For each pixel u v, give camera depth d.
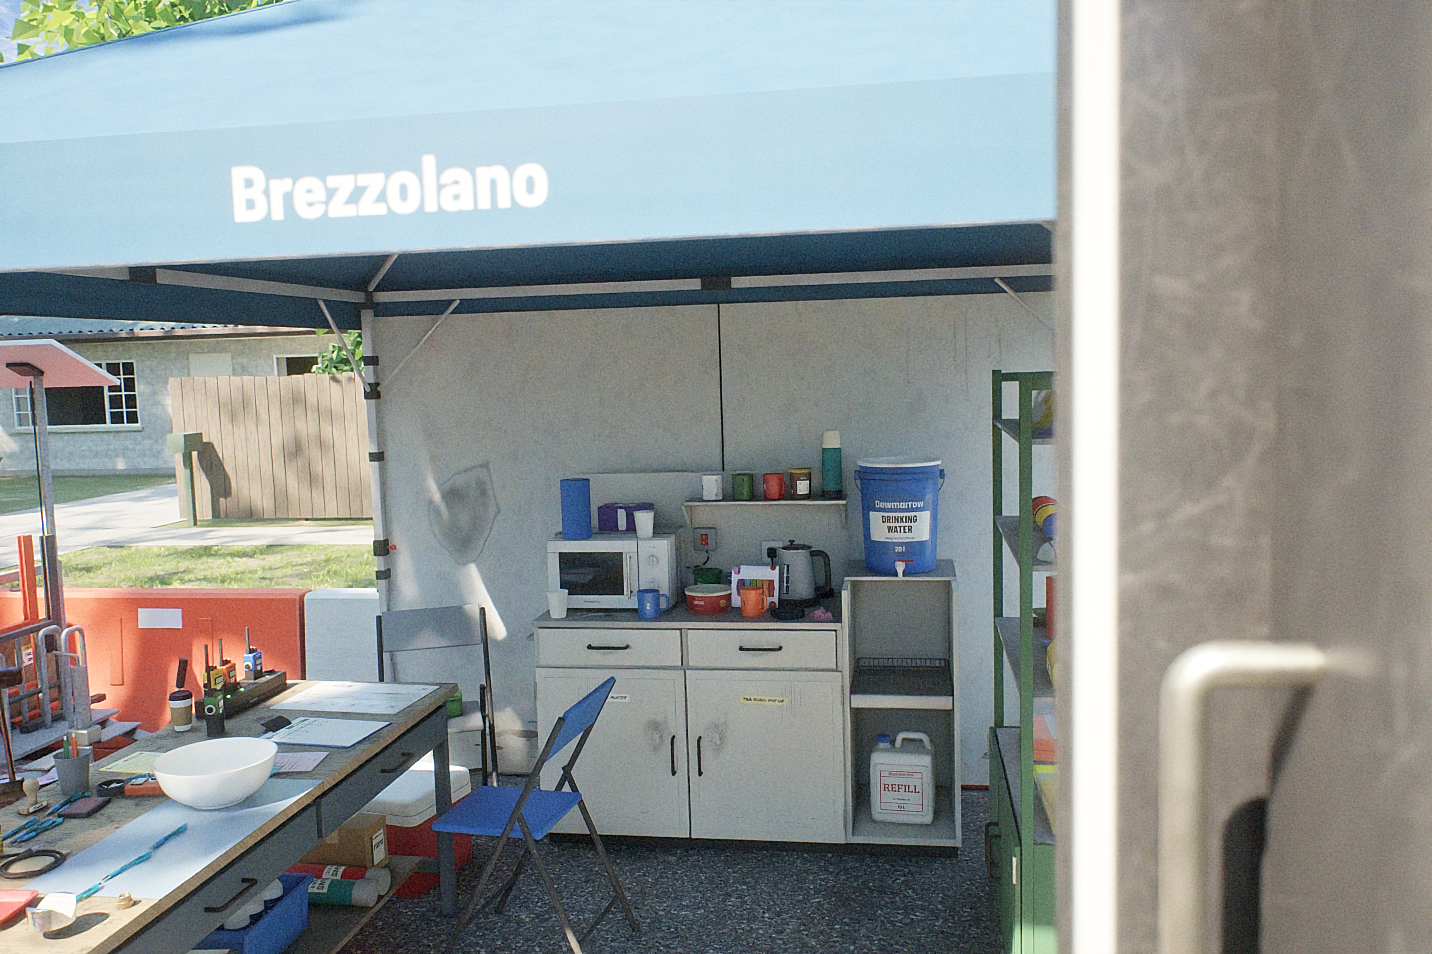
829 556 4.623
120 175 1.779
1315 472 0.388
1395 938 0.336
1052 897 3.023
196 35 2.463
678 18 2.217
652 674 4.220
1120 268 0.453
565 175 1.667
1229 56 0.439
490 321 4.839
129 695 5.506
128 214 1.782
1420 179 0.314
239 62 2.239
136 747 3.266
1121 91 0.446
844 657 4.120
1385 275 0.329
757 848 4.286
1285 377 0.418
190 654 5.457
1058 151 0.453
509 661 4.975
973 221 1.582
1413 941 0.332
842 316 4.604
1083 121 0.450
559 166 1.667
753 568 4.326
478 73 1.938
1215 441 0.454
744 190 1.629
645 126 1.642
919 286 4.559
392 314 4.917
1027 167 1.566
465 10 2.516
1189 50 0.441
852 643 4.395
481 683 5.003
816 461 4.681
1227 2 0.437
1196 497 0.457
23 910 2.281
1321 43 0.377
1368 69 0.339
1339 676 0.369
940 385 4.566
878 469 4.260
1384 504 0.333
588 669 4.257
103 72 2.252
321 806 2.981
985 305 4.513
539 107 1.665
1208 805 0.468
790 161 1.615
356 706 3.591
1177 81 0.443
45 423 4.916
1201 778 0.398
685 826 4.259
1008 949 3.244
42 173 1.799
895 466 4.223
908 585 4.583
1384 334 0.330
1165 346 0.453
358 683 3.855
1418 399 0.319
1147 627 0.465
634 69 1.851
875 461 4.452
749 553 4.674
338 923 3.396
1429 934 0.328
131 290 3.470
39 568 4.868
